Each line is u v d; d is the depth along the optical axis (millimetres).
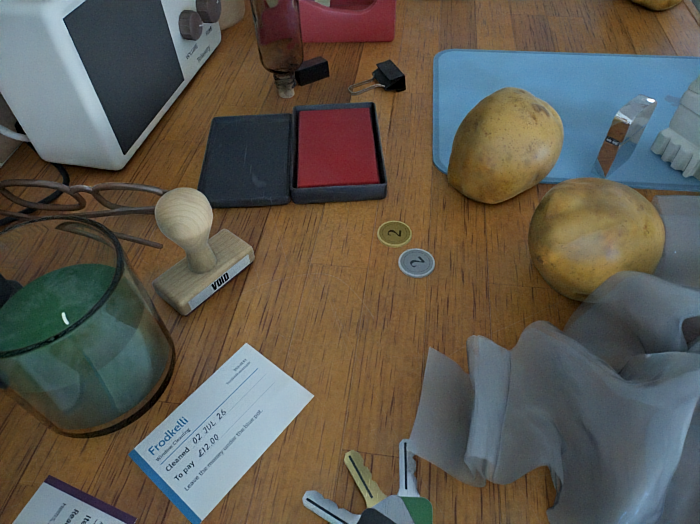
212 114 464
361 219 372
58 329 253
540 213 280
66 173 408
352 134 417
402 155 419
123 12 375
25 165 422
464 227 364
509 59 511
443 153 416
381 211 377
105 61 363
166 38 435
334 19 525
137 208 341
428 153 420
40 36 321
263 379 290
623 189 279
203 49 503
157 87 432
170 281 317
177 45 456
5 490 254
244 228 369
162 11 424
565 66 500
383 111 461
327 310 320
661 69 492
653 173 394
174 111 469
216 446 265
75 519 244
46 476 258
